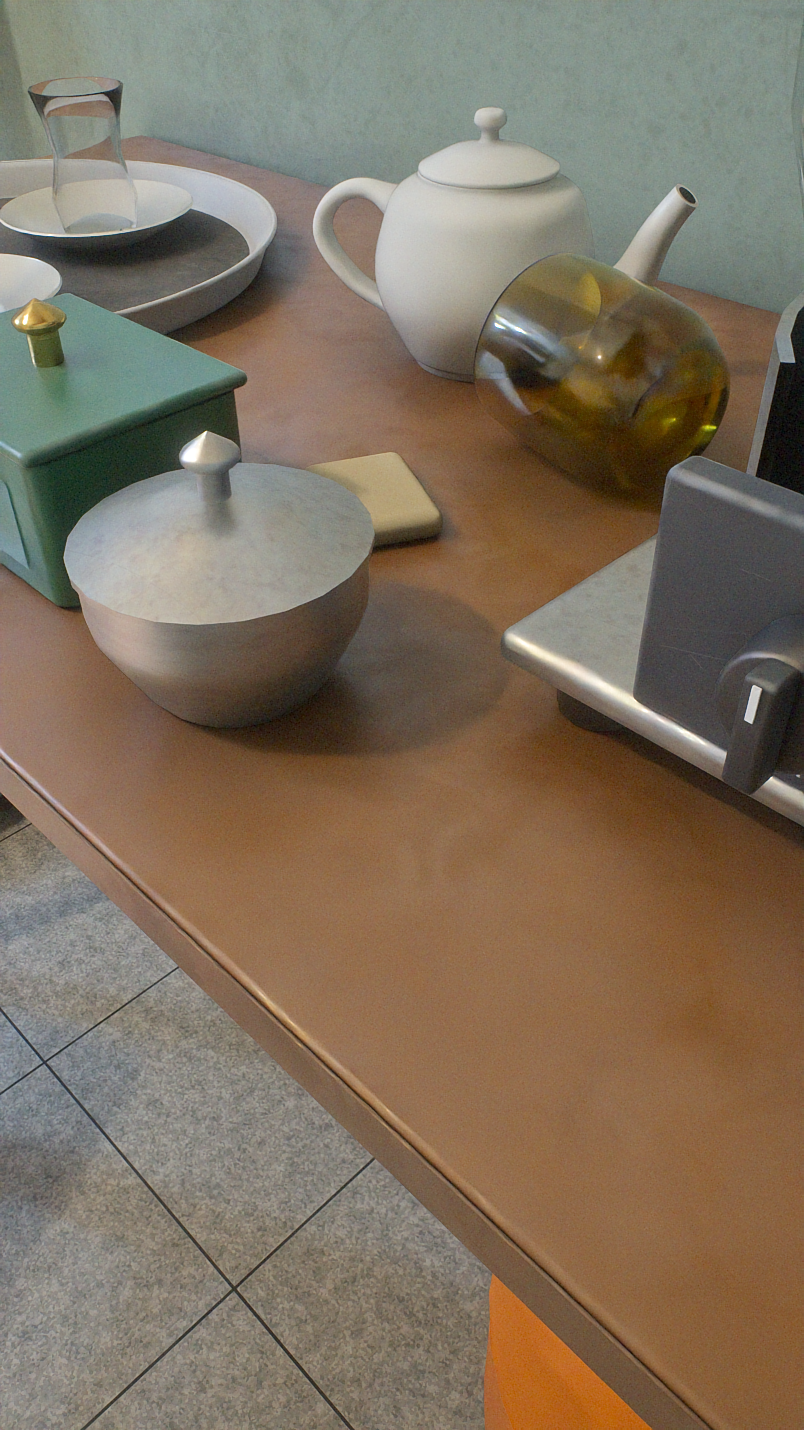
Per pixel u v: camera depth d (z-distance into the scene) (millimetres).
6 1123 1031
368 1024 269
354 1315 896
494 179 498
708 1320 216
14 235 739
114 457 386
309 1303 904
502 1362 628
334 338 603
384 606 406
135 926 1207
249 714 345
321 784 334
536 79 669
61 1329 892
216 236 730
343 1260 930
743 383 550
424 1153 245
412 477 456
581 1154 243
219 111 889
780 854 309
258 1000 277
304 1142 1011
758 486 256
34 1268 929
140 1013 1121
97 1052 1087
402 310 532
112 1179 988
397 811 325
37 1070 1073
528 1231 230
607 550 433
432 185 509
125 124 987
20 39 1043
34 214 734
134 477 396
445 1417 839
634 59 619
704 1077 257
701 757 301
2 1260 935
